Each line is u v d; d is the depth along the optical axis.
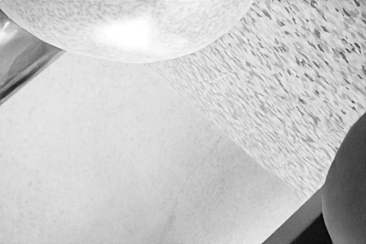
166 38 0.233
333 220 0.091
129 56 0.243
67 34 0.235
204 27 0.234
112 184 0.836
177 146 0.867
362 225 0.087
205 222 0.976
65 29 0.234
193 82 0.505
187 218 0.949
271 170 0.511
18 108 0.707
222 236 1.015
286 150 0.458
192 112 0.851
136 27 0.227
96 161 0.803
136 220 0.893
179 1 0.224
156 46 0.236
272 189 1.027
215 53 0.432
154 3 0.223
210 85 0.481
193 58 0.469
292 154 0.454
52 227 0.816
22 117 0.715
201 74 0.480
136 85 0.780
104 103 0.767
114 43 0.234
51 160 0.765
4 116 0.703
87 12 0.226
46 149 0.754
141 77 0.778
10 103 0.699
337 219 0.090
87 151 0.788
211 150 0.906
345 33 0.300
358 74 0.316
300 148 0.436
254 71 0.405
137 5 0.223
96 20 0.227
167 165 0.874
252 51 0.388
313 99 0.371
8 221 0.774
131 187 0.857
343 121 0.362
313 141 0.412
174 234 0.951
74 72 0.724
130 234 0.900
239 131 0.504
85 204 0.828
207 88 0.491
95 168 0.808
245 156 0.952
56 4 0.228
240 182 0.975
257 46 0.378
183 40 0.236
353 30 0.294
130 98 0.784
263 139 0.477
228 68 0.433
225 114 0.501
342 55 0.315
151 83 0.791
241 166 0.958
